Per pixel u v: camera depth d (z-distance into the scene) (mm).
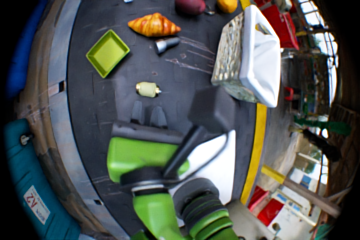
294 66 2184
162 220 66
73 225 155
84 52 162
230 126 61
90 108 198
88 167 212
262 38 212
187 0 167
